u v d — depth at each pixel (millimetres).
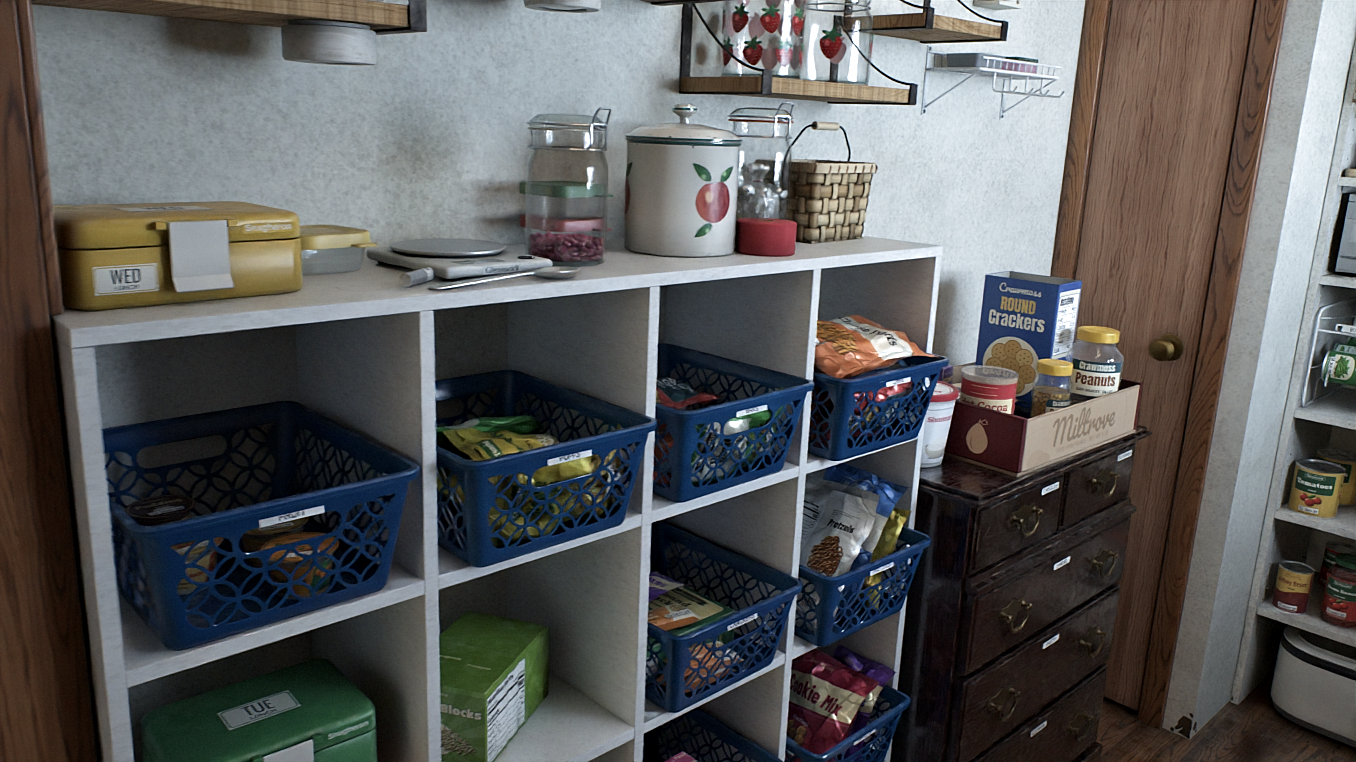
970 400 1810
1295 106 2103
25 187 779
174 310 872
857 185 1607
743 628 1600
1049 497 1844
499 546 1142
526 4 1241
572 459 1118
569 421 1351
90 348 801
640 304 1214
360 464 1086
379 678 1178
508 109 1370
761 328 1486
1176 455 2375
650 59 1520
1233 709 2578
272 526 1060
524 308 1393
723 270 1276
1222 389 2281
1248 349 2230
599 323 1277
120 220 854
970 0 2056
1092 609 2058
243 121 1139
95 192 1053
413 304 988
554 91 1415
